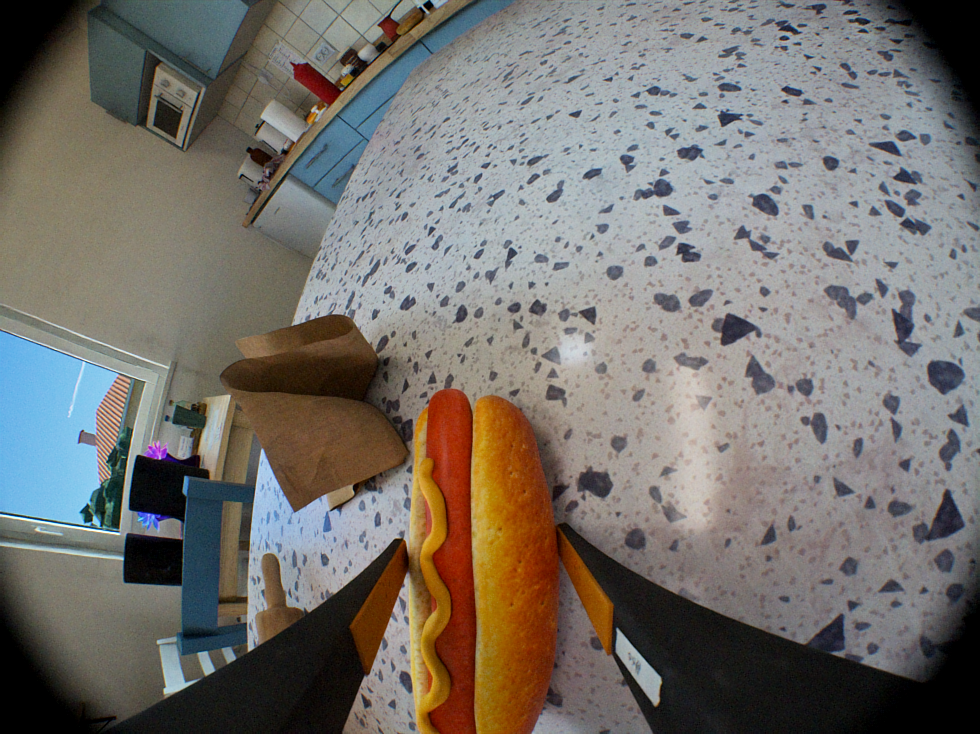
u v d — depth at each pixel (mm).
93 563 667
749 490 84
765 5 118
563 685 91
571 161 183
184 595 360
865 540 53
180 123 975
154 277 1094
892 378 61
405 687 128
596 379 133
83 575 613
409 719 117
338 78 1198
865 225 74
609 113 178
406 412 195
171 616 879
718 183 121
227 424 803
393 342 227
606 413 125
